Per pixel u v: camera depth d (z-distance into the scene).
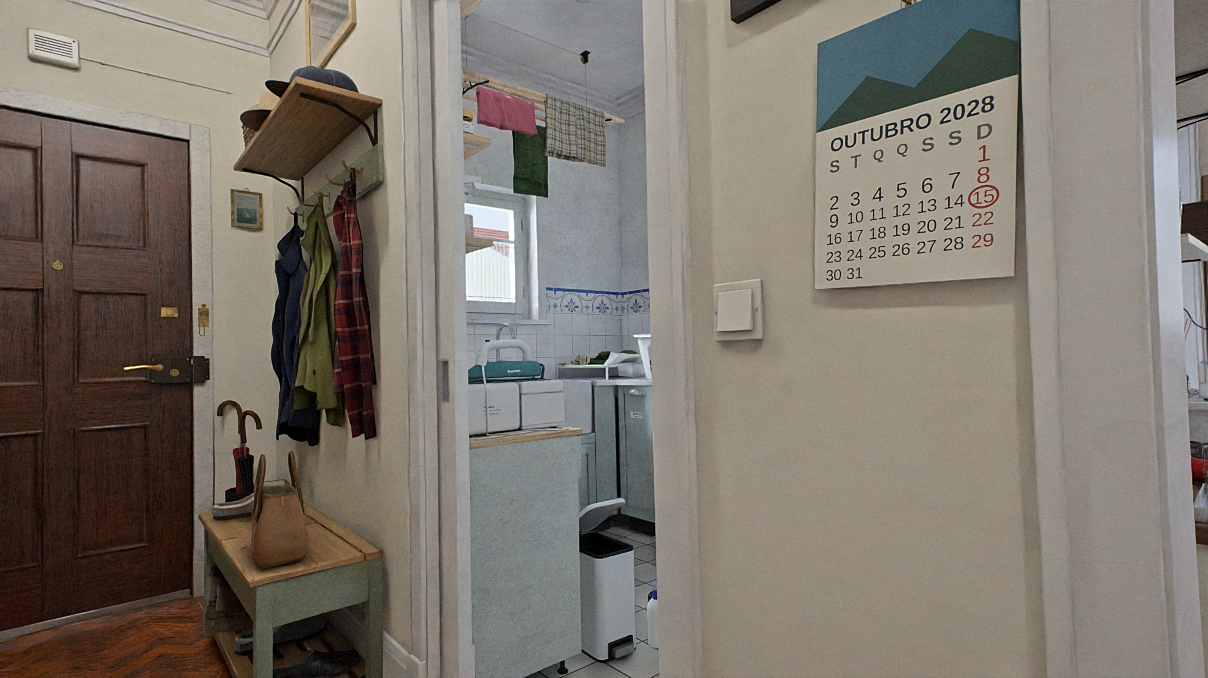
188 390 2.797
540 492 1.939
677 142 0.906
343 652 1.907
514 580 1.868
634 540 3.431
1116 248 0.527
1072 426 0.550
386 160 1.872
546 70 3.918
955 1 0.627
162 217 2.758
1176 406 0.554
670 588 0.931
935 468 0.653
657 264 0.950
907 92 0.663
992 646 0.614
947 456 0.643
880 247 0.685
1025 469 0.591
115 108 2.666
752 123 0.831
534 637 1.908
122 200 2.673
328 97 1.831
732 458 0.859
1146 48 0.526
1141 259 0.515
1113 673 0.531
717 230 0.878
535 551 1.920
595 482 3.527
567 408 3.407
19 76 2.482
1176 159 0.594
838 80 0.724
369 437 1.914
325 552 1.843
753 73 0.830
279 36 2.861
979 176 0.609
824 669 0.753
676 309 0.908
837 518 0.738
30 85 2.501
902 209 0.667
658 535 0.950
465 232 1.897
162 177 2.764
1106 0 0.533
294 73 1.847
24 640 2.404
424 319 1.671
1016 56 0.586
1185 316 2.993
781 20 0.797
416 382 1.666
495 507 1.834
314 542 1.950
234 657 1.989
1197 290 2.966
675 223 0.909
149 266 2.722
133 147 2.703
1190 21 1.535
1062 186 0.555
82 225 2.592
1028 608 0.590
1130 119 0.520
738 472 0.851
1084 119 0.544
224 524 2.207
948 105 0.631
